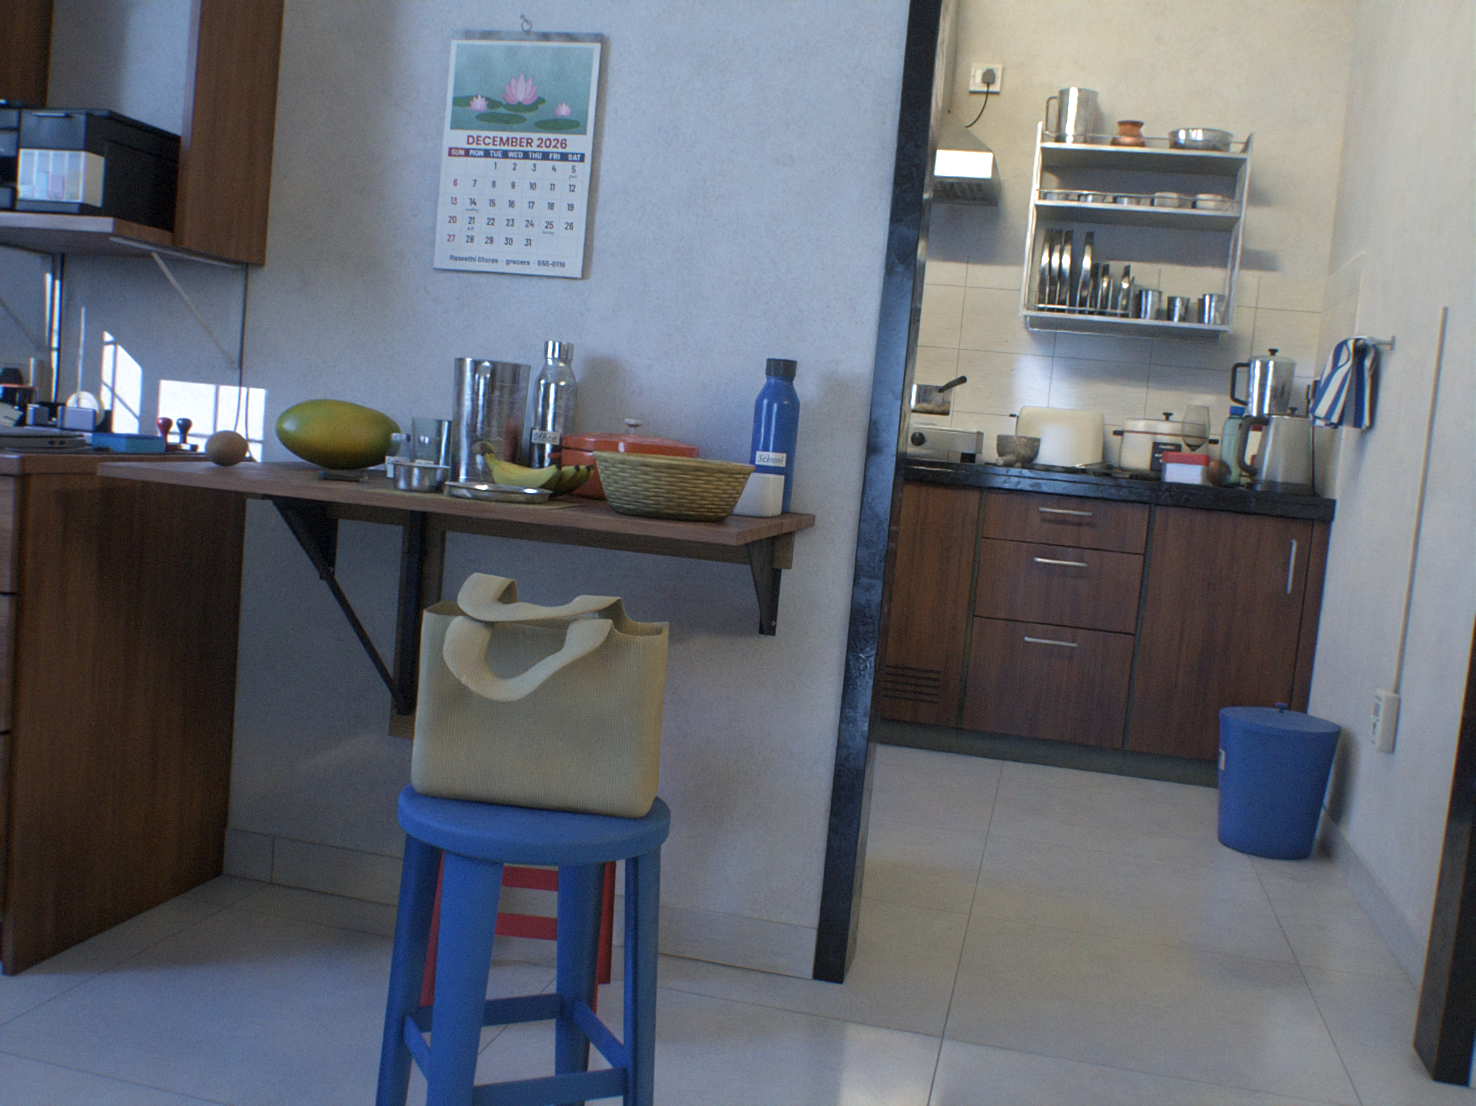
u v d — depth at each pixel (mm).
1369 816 3046
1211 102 4389
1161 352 4464
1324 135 4321
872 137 2209
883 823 3311
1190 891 2983
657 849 1560
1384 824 2908
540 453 2273
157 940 2207
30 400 2364
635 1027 1528
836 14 2210
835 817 2283
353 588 2456
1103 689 4012
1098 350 4507
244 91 2333
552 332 2346
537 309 2349
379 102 2389
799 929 2304
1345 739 3376
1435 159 3080
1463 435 2640
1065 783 3893
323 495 1853
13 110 2122
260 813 2525
